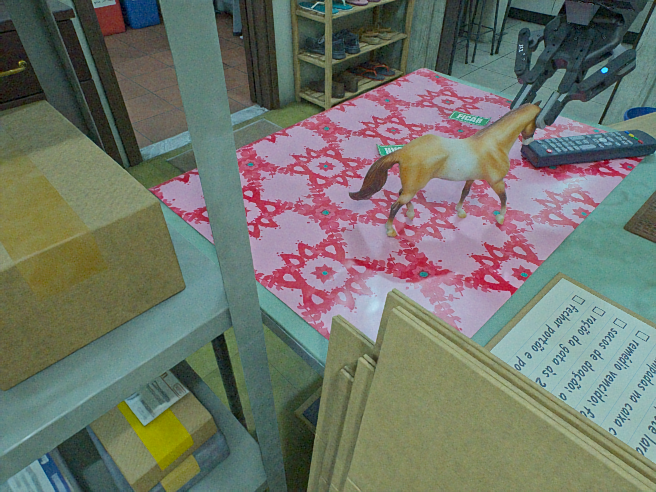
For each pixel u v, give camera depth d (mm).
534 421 215
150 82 2888
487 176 533
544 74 533
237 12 3450
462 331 468
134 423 599
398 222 601
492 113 838
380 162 522
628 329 467
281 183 669
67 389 332
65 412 320
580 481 209
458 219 605
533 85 523
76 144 398
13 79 1264
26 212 325
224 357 897
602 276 529
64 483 567
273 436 578
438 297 503
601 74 480
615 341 456
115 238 329
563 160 692
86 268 325
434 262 544
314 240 574
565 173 688
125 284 356
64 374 342
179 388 636
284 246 566
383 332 313
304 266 539
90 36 1761
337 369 393
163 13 229
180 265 428
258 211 619
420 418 276
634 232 584
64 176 361
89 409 333
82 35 1750
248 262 372
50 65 482
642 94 2078
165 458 570
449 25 2638
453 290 511
